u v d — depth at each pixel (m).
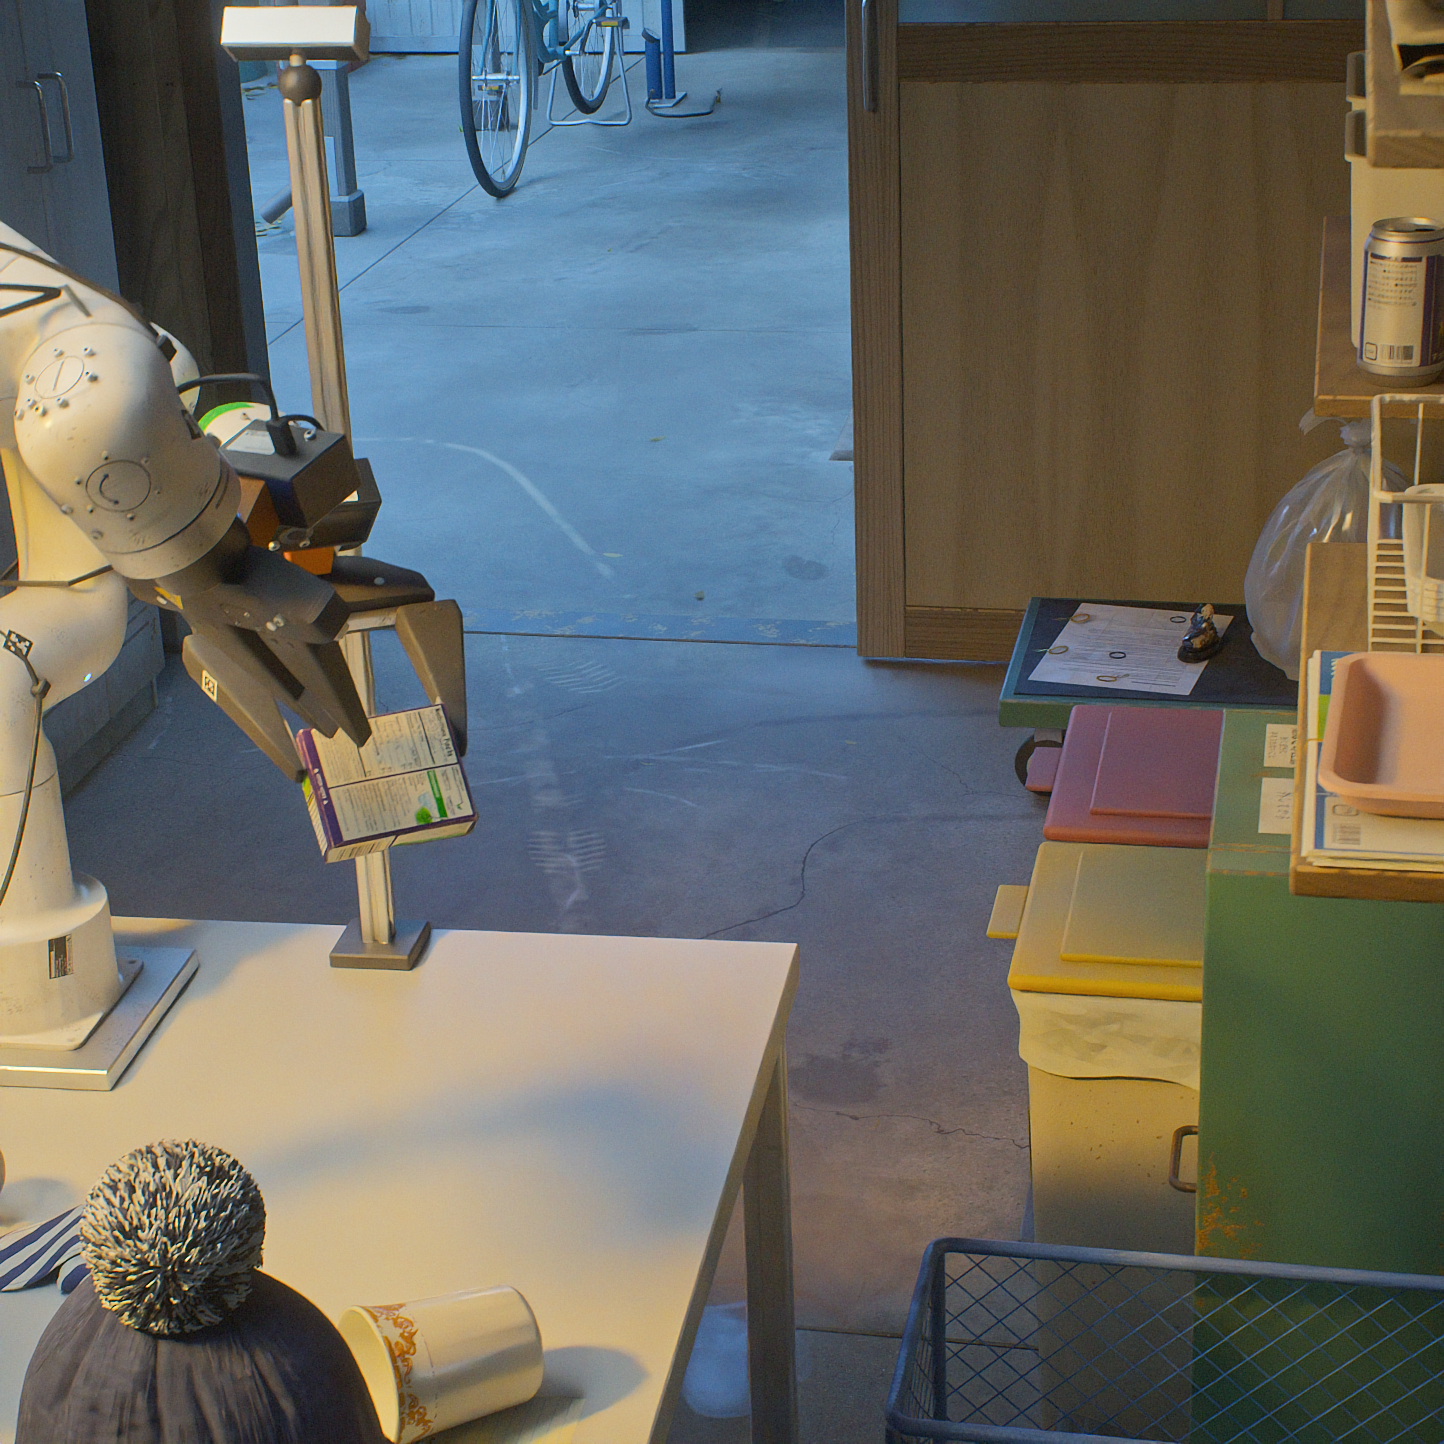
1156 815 2.755
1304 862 1.454
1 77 4.001
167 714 4.655
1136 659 4.262
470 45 7.852
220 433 1.730
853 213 4.463
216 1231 1.320
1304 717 1.629
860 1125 3.375
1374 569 1.688
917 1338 2.053
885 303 4.508
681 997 2.008
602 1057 1.932
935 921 3.862
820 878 3.999
